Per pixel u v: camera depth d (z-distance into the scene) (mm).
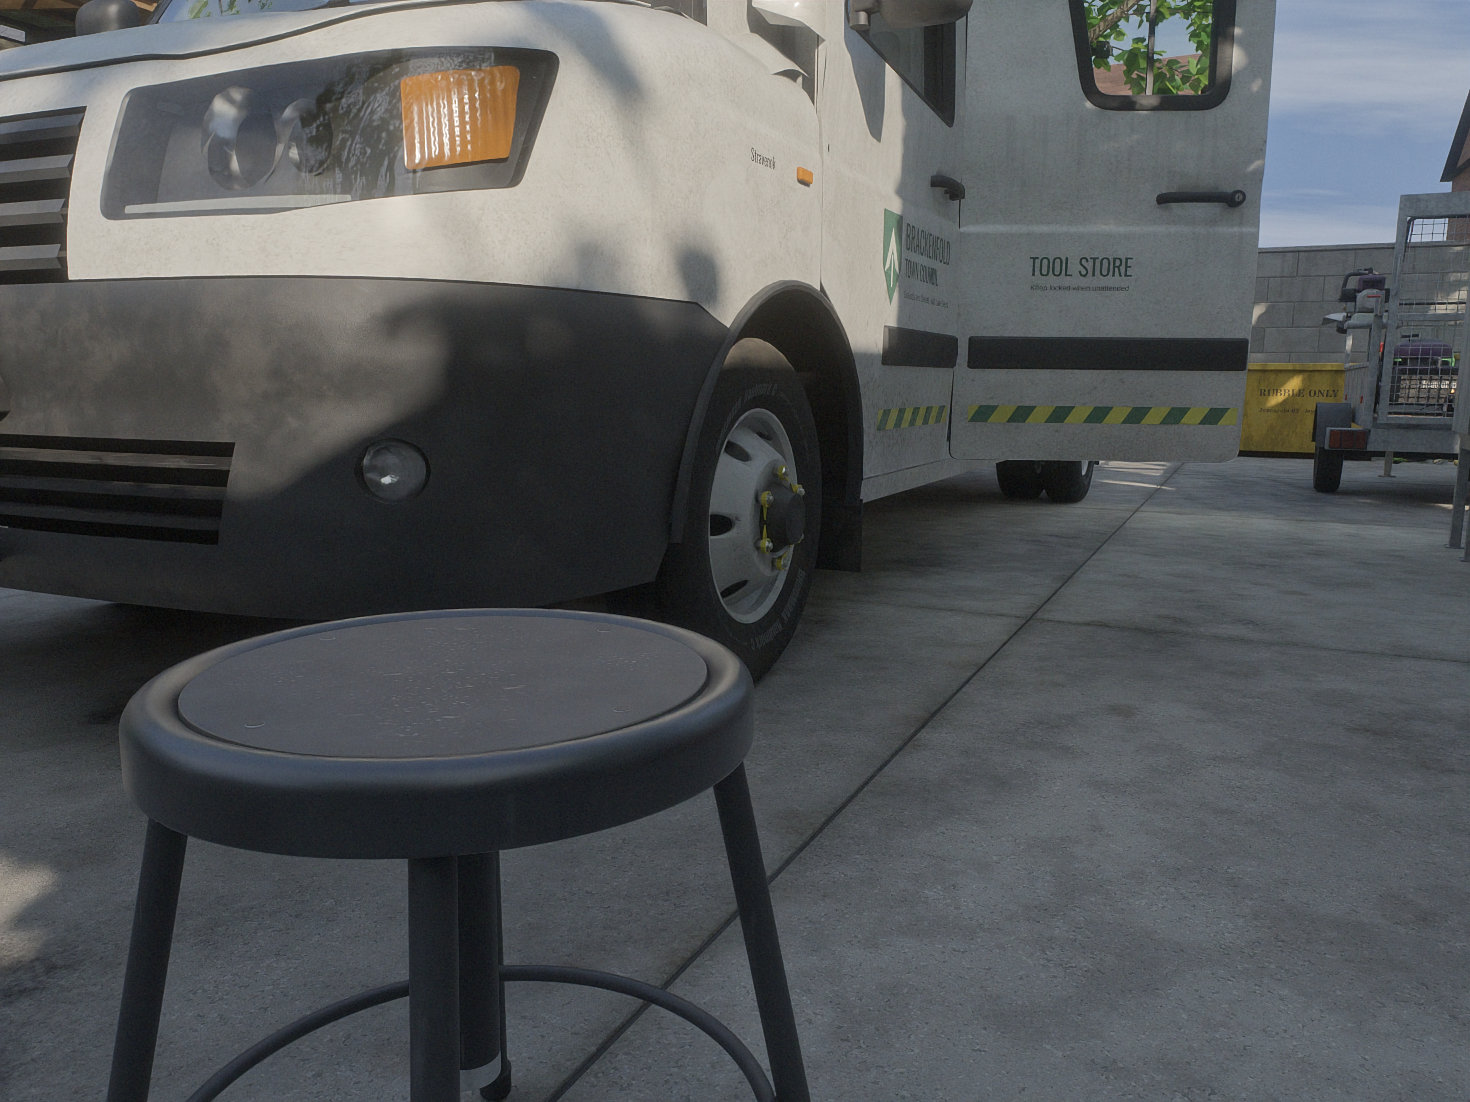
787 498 2100
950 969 1160
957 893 1332
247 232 1340
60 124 1467
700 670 656
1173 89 11234
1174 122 3044
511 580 1494
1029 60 3041
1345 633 2740
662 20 1675
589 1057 1008
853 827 1525
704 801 1613
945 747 1861
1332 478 6165
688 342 1714
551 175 1454
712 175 1749
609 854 1431
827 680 2267
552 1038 1032
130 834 1479
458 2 1423
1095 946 1210
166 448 1481
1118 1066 998
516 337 1429
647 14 1658
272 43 1381
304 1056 1001
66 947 1187
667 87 1625
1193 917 1278
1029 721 2007
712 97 1736
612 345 1563
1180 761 1803
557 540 1538
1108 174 3075
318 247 1333
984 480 6837
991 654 2505
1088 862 1421
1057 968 1164
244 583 1421
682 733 548
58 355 1441
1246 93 3026
